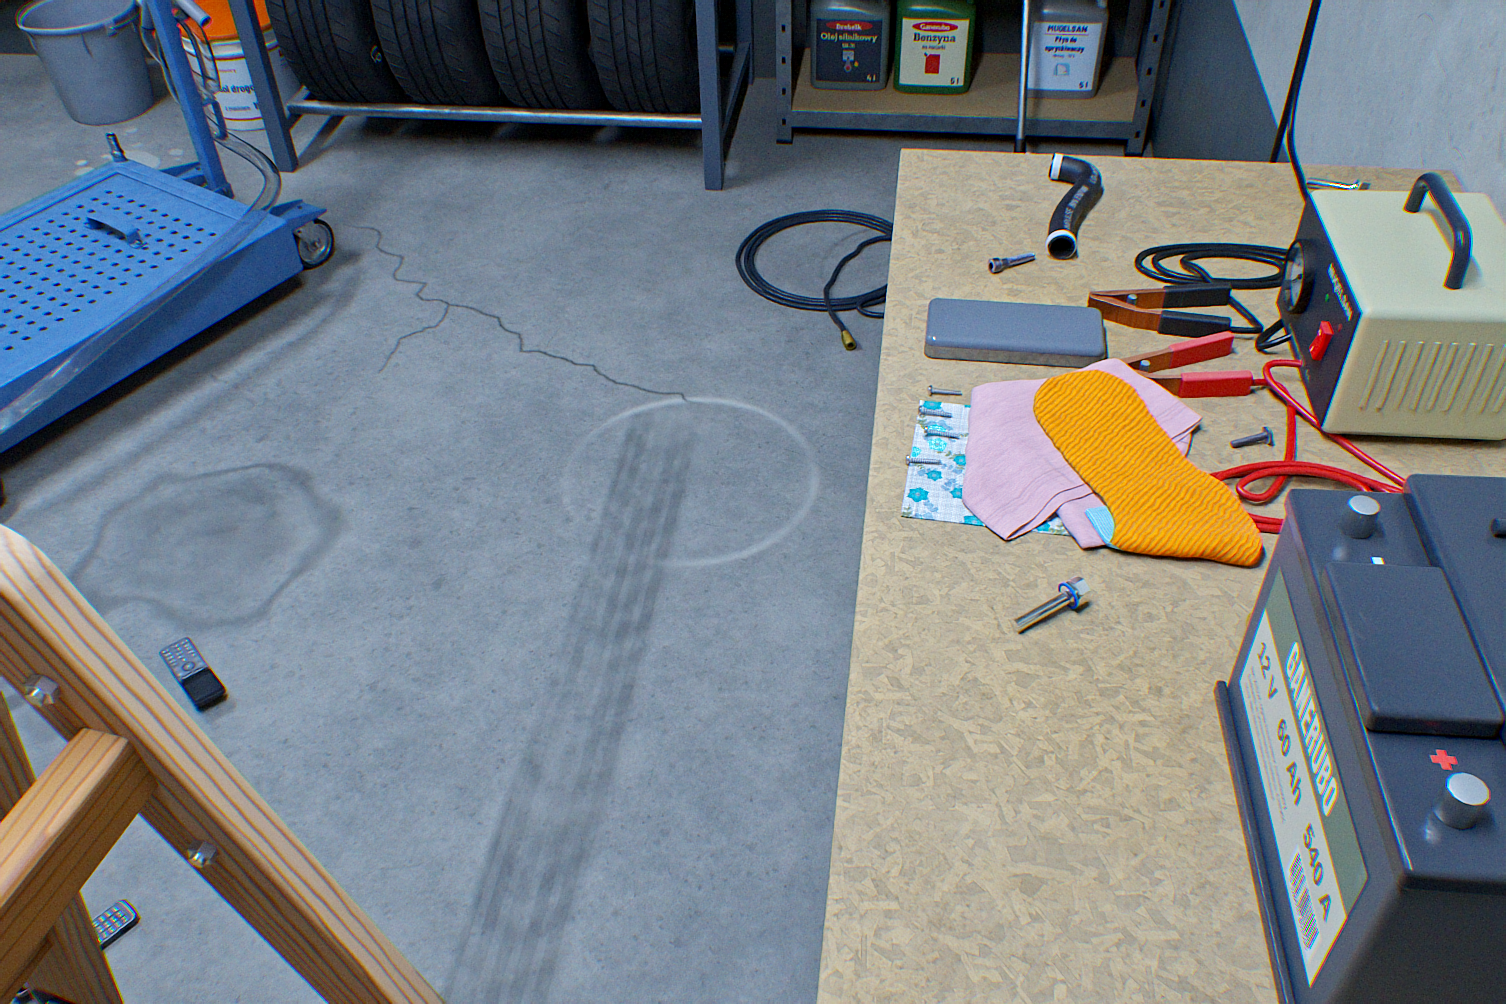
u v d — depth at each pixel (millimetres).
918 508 982
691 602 2078
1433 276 969
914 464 1019
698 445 2363
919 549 952
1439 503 695
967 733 829
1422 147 1431
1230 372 1064
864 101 3158
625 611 2067
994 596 915
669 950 1639
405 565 2158
